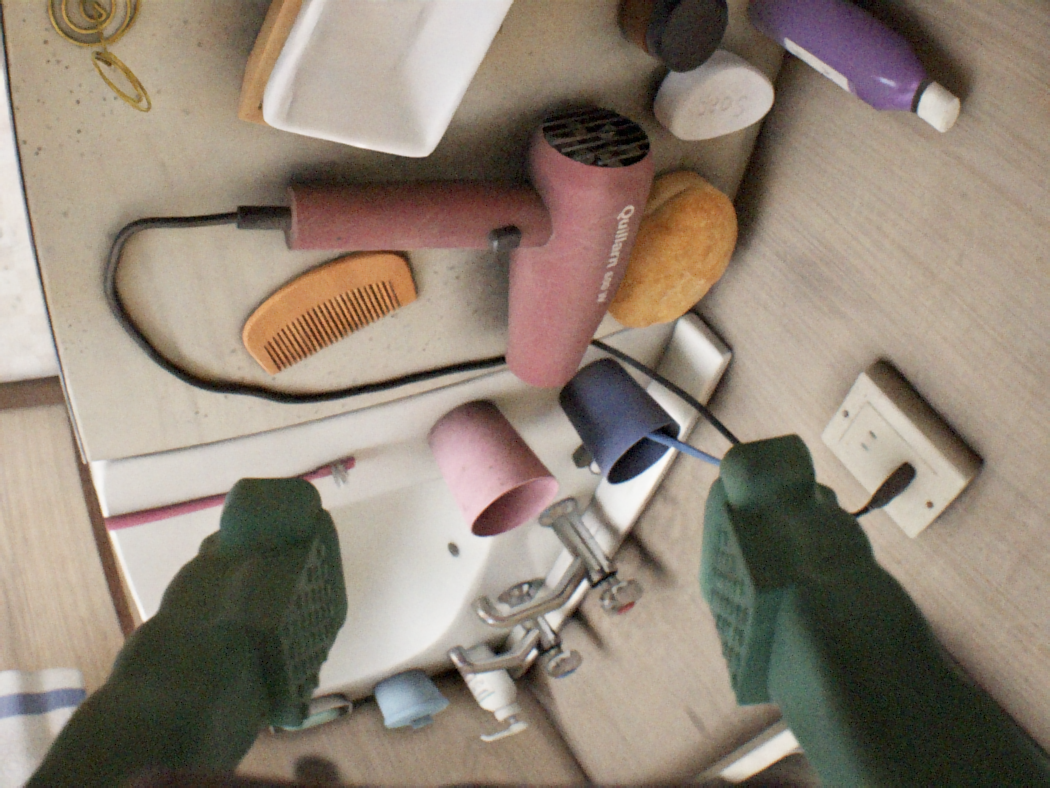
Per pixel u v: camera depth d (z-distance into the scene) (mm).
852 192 484
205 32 347
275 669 87
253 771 789
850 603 69
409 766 818
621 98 474
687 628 640
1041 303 335
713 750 586
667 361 654
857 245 481
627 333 619
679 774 632
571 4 422
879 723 52
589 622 807
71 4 315
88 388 419
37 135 336
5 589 977
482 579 785
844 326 491
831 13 427
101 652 922
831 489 102
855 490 467
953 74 396
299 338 457
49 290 378
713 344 606
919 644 60
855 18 415
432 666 925
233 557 110
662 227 496
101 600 1008
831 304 504
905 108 389
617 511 727
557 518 734
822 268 512
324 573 113
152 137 361
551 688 891
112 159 358
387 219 391
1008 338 356
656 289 507
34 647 898
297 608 97
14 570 1014
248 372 462
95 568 1059
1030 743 50
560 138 433
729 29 487
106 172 360
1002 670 354
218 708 73
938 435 386
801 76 520
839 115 491
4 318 1294
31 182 346
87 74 333
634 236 432
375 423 538
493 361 550
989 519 358
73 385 414
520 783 796
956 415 389
